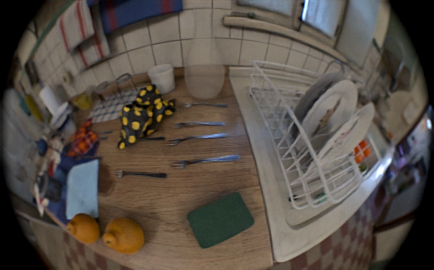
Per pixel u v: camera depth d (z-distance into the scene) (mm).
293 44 366
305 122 184
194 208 197
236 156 263
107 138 279
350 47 390
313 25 452
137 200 193
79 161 216
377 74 334
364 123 126
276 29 309
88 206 152
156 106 277
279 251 139
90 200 162
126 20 217
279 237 158
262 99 418
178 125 311
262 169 245
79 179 181
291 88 466
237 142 287
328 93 143
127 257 114
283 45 376
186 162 249
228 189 221
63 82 283
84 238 78
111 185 201
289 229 165
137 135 252
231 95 398
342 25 354
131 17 215
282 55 413
